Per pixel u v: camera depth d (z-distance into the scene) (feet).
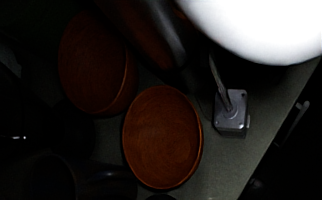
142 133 0.716
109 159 0.877
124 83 0.633
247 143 0.729
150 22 0.398
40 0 0.607
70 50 0.697
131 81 0.659
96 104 0.765
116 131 0.854
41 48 0.732
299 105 0.968
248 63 0.589
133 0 0.349
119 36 0.686
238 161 0.744
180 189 0.812
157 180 0.704
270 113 0.699
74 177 0.557
